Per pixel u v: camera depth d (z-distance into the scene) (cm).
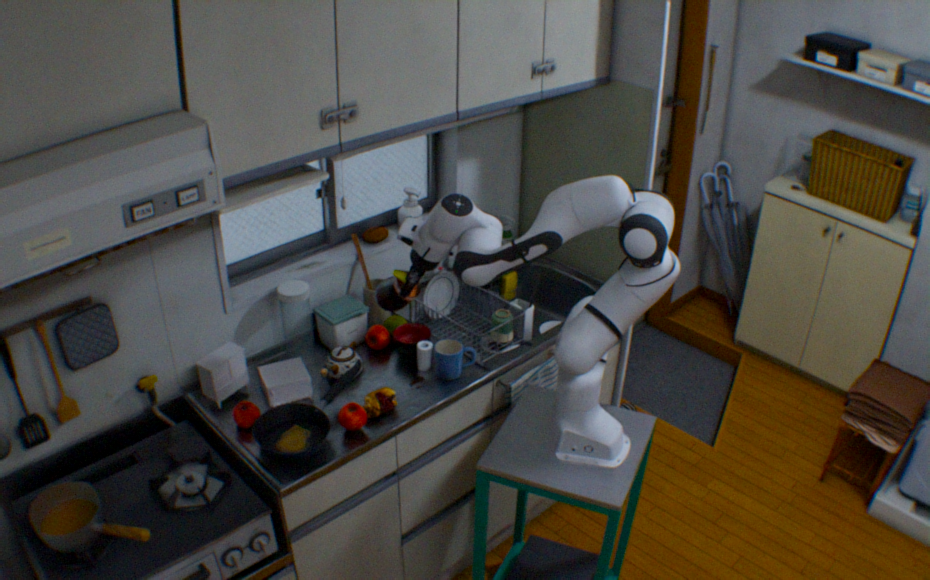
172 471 182.2
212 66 137.7
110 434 189.5
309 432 191.5
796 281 339.0
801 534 264.7
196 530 165.9
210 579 167.6
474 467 228.4
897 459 284.6
